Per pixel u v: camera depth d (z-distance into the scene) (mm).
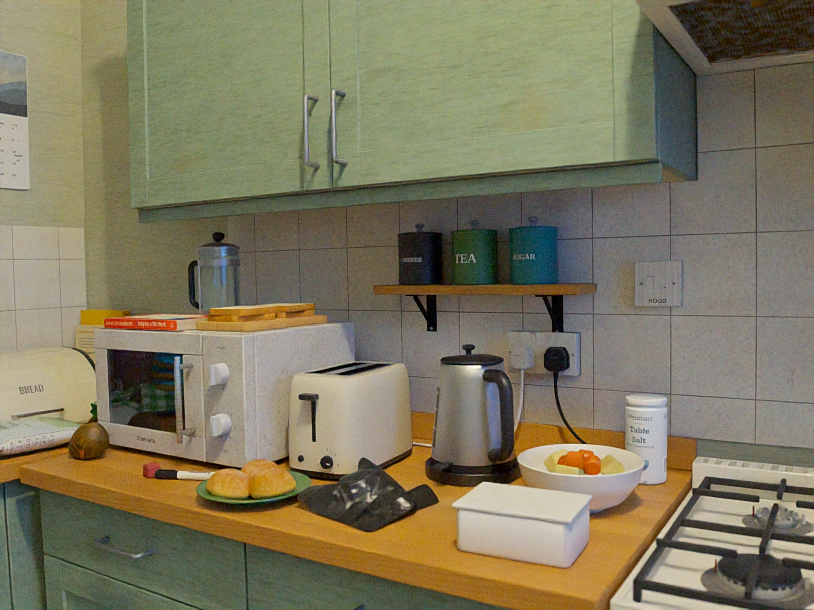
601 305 1433
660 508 1141
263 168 1468
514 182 1205
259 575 1171
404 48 1289
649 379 1390
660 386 1380
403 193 1321
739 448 1315
